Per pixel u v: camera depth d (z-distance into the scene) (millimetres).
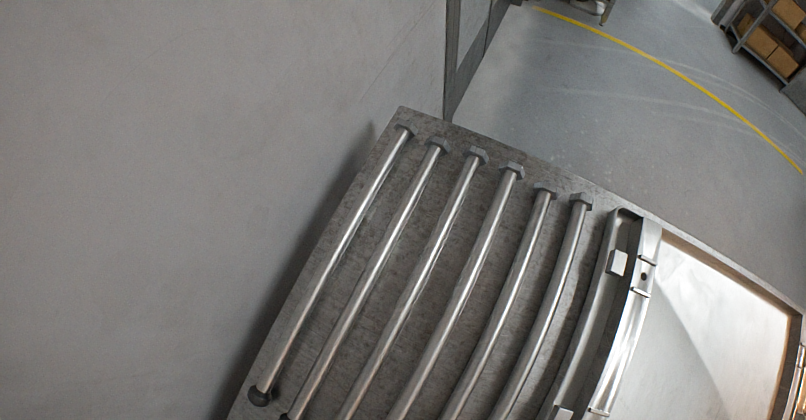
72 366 103
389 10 328
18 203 67
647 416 194
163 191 162
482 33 1164
